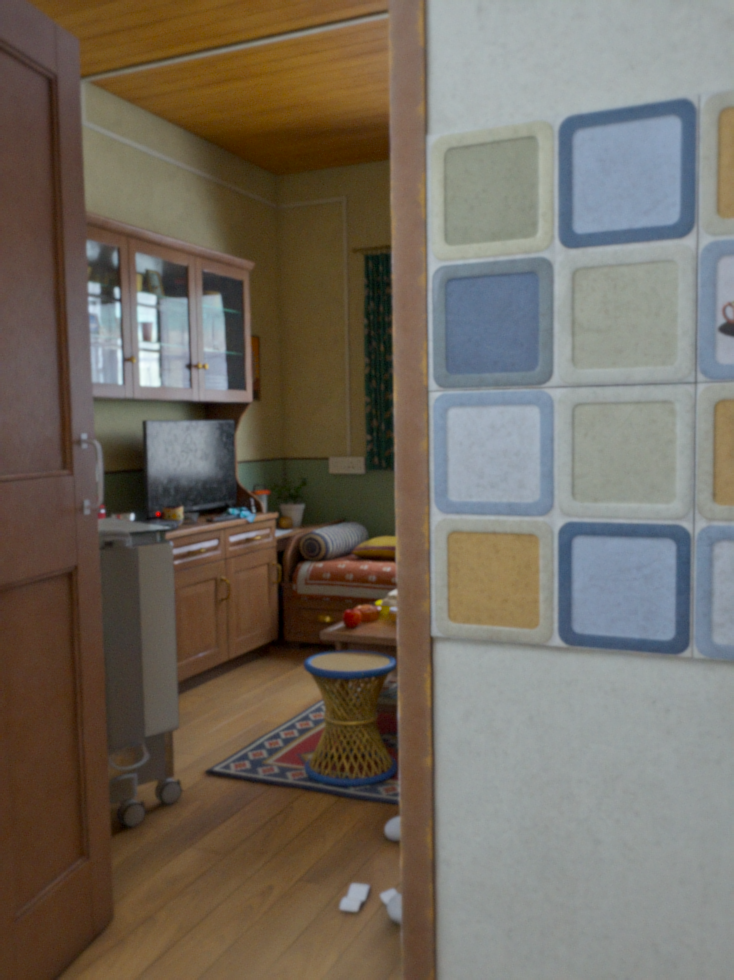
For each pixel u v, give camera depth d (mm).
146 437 4026
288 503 5370
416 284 1099
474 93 1061
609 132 998
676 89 972
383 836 2604
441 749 1144
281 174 5397
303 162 5159
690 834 1028
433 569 1123
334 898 2265
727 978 1025
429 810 1148
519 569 1079
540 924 1109
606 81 1000
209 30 3430
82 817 2053
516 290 1054
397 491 1131
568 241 1024
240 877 2379
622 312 1007
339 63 3761
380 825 2675
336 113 4361
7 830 1776
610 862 1068
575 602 1055
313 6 3248
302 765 3138
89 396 2061
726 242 959
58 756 1965
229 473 4649
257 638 4531
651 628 1023
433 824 1152
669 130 973
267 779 3008
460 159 1069
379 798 2840
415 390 1111
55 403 1949
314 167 5262
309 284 5397
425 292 1096
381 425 5183
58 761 1965
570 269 1026
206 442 4454
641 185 989
